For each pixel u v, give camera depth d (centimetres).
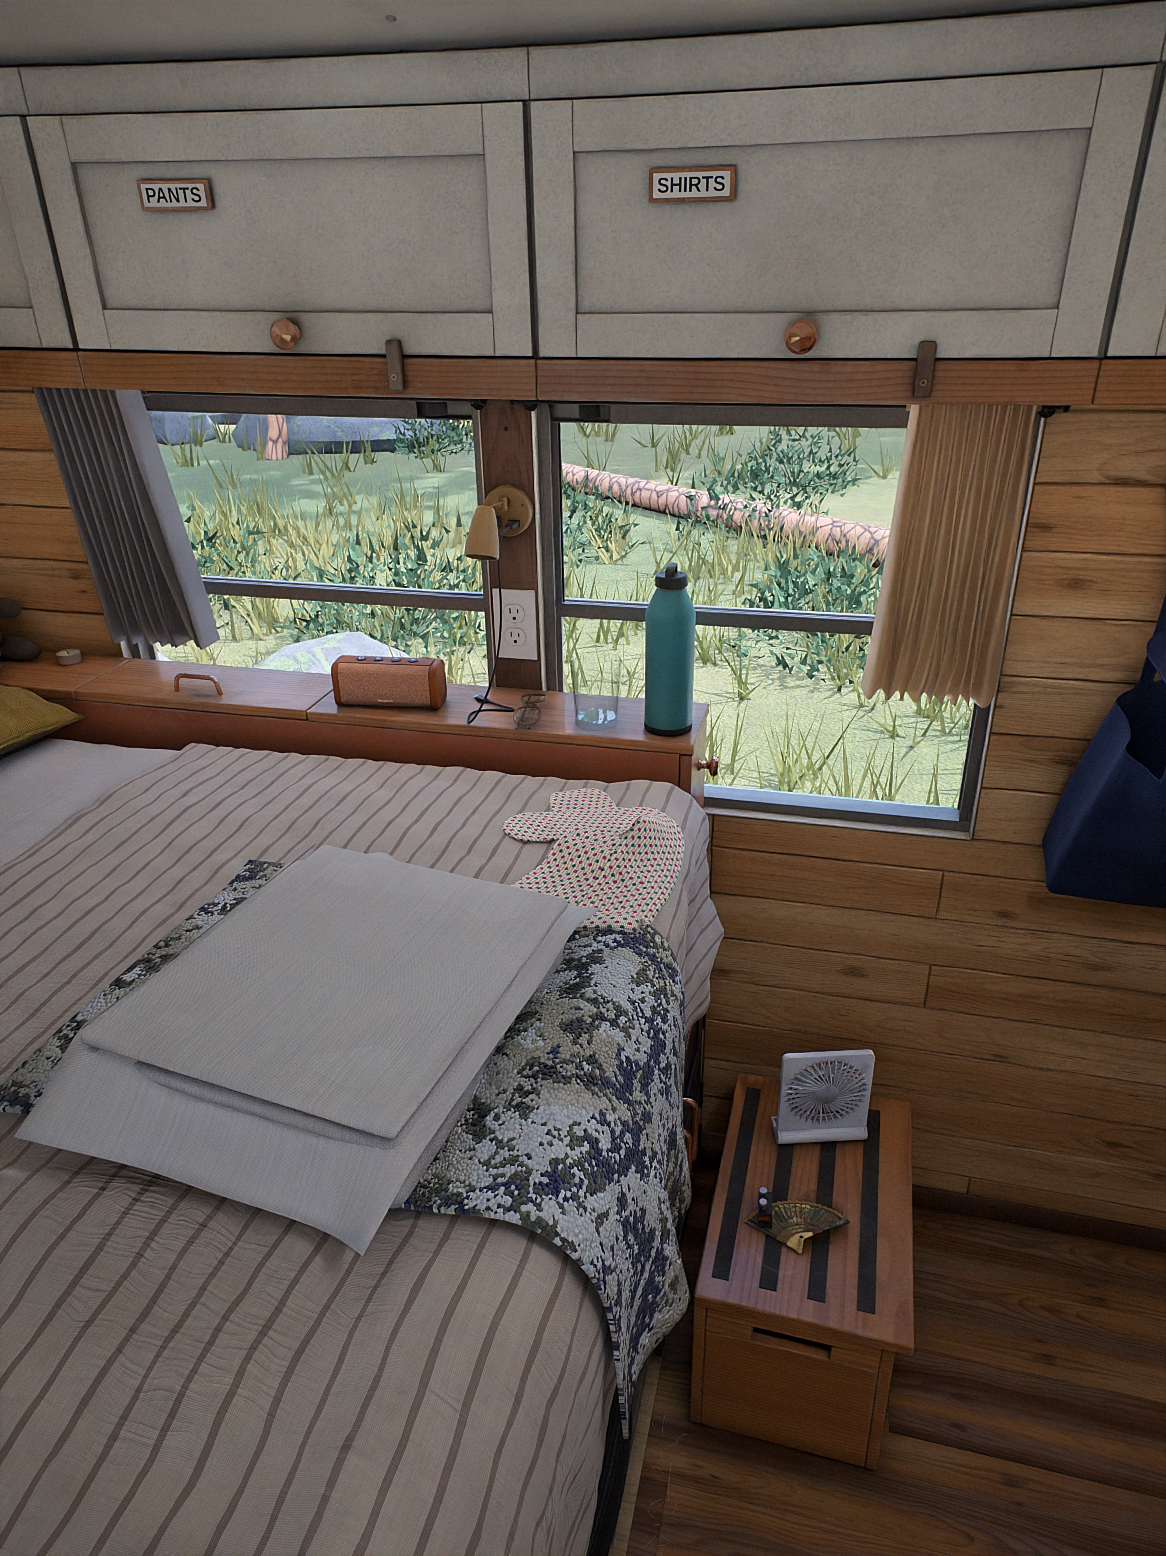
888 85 104.0
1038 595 149.9
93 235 129.5
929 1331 180.6
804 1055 170.3
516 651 172.0
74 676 182.4
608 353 120.6
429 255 121.3
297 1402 70.3
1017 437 134.4
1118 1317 183.0
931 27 102.4
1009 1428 166.3
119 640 186.7
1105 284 106.9
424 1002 93.2
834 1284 154.2
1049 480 143.2
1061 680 154.5
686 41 107.3
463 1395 70.6
